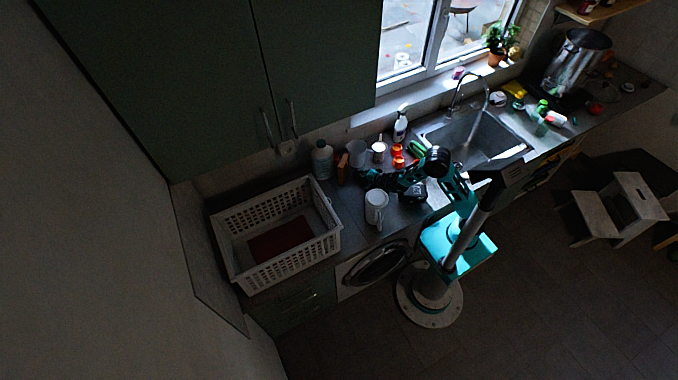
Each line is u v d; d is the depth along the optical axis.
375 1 0.955
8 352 0.275
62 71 0.629
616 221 2.429
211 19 0.771
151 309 0.574
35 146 0.439
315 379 2.011
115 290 0.484
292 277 1.485
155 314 0.581
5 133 0.390
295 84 1.031
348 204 1.719
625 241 2.394
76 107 0.622
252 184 1.784
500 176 0.896
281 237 1.596
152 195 0.864
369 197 1.518
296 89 1.047
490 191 1.007
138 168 0.843
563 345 2.101
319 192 1.469
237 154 1.123
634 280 2.346
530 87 2.204
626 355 2.058
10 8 0.528
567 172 2.953
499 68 2.162
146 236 0.698
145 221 0.730
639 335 2.126
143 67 0.773
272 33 0.871
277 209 1.708
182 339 0.653
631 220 2.643
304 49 0.955
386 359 2.071
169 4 0.707
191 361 0.650
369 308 2.265
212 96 0.918
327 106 1.171
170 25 0.737
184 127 0.945
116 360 0.416
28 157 0.414
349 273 1.890
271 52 0.910
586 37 1.997
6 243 0.322
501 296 2.296
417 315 2.186
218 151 1.072
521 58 2.228
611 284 2.331
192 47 0.795
